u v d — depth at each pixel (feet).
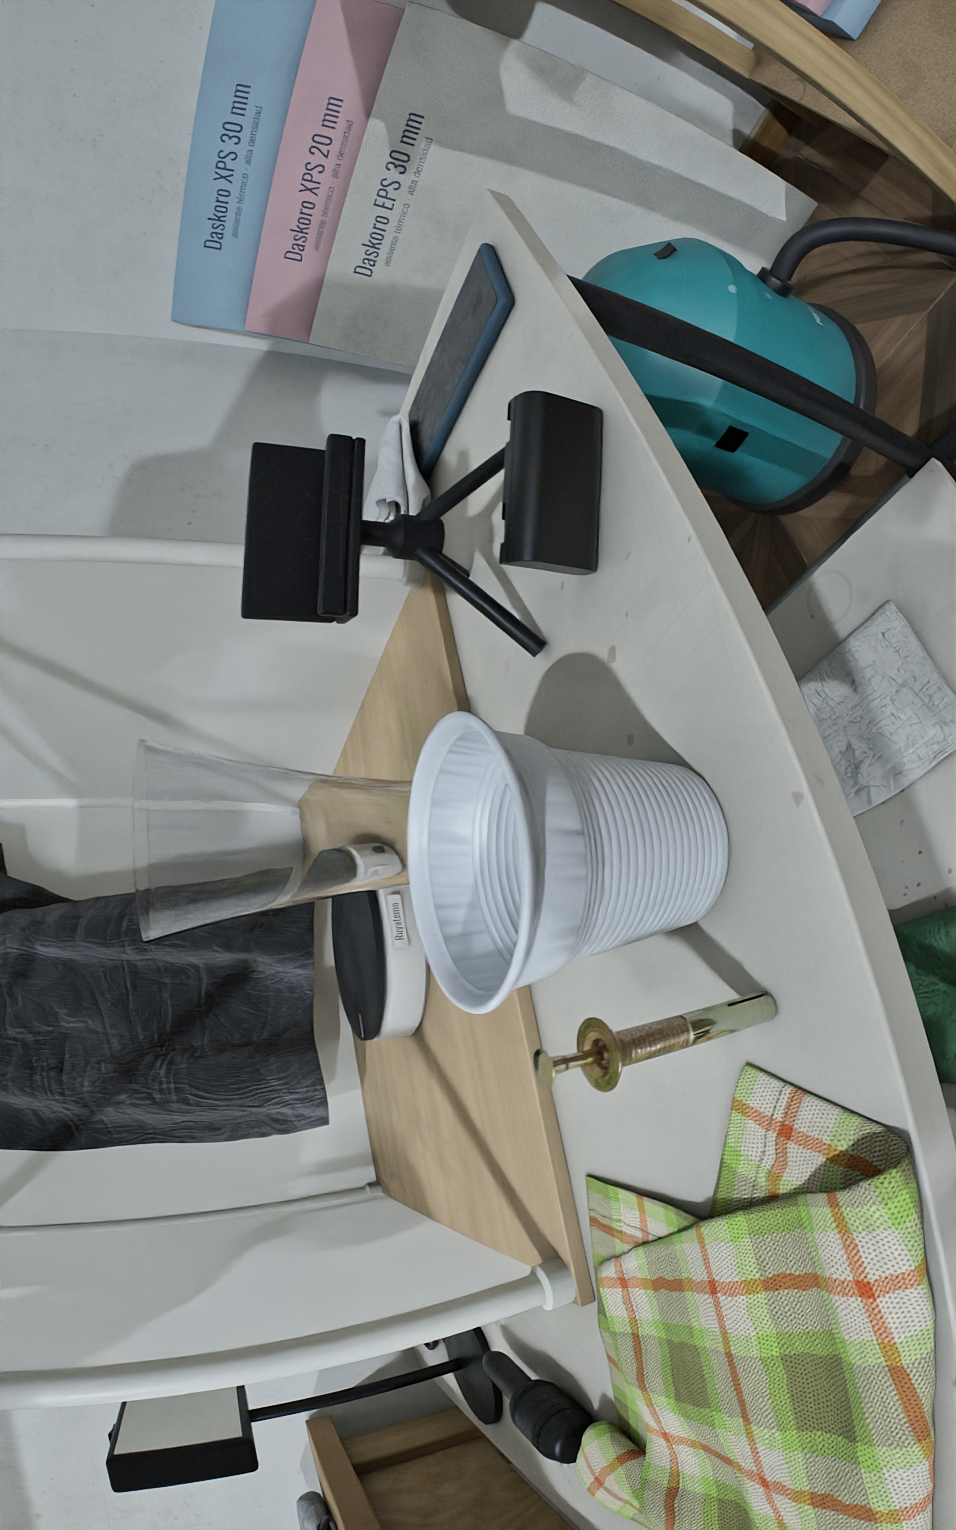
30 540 1.076
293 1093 1.648
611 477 0.820
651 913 0.600
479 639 1.209
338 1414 1.506
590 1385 0.804
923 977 1.900
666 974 0.728
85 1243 1.320
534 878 0.505
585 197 2.805
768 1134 0.558
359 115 2.429
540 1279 0.824
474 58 2.157
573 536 0.819
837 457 2.647
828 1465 0.374
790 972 0.562
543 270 0.966
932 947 1.852
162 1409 0.975
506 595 1.106
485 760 0.707
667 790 0.628
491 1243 1.087
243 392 3.495
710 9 1.211
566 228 2.964
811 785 0.558
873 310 2.589
